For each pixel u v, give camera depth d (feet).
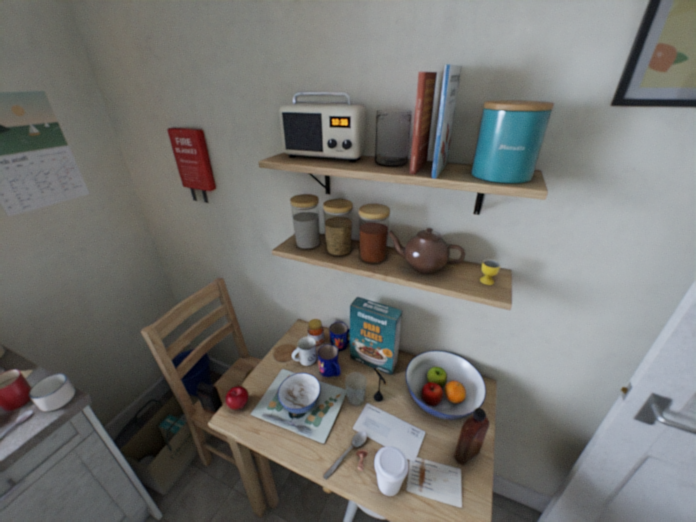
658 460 3.067
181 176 4.541
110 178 4.971
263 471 4.380
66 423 3.310
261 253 4.798
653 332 3.032
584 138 2.569
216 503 4.963
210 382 6.754
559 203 2.856
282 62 3.306
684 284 2.749
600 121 2.480
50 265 4.478
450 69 2.200
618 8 2.168
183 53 3.746
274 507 4.860
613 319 3.128
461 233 3.362
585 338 3.334
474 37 2.560
